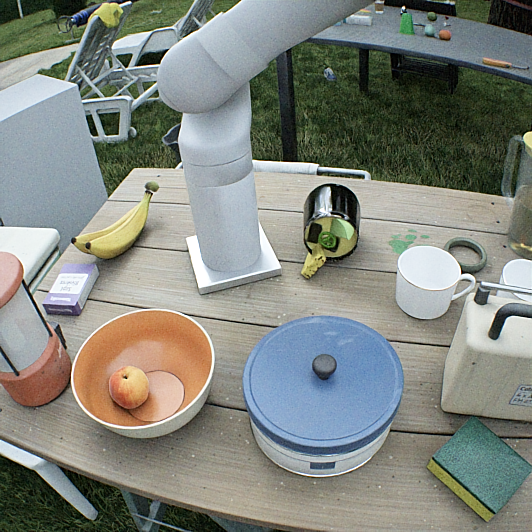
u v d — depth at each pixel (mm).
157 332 557
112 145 2888
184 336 546
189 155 550
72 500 1016
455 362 436
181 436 488
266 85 3421
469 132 2638
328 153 2474
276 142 2605
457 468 389
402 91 3236
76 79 2901
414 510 391
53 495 1164
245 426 492
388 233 724
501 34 2117
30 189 1374
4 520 1077
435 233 715
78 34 7334
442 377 510
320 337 482
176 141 2148
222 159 546
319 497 419
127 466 460
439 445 443
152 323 551
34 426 501
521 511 360
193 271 695
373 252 692
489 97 3212
